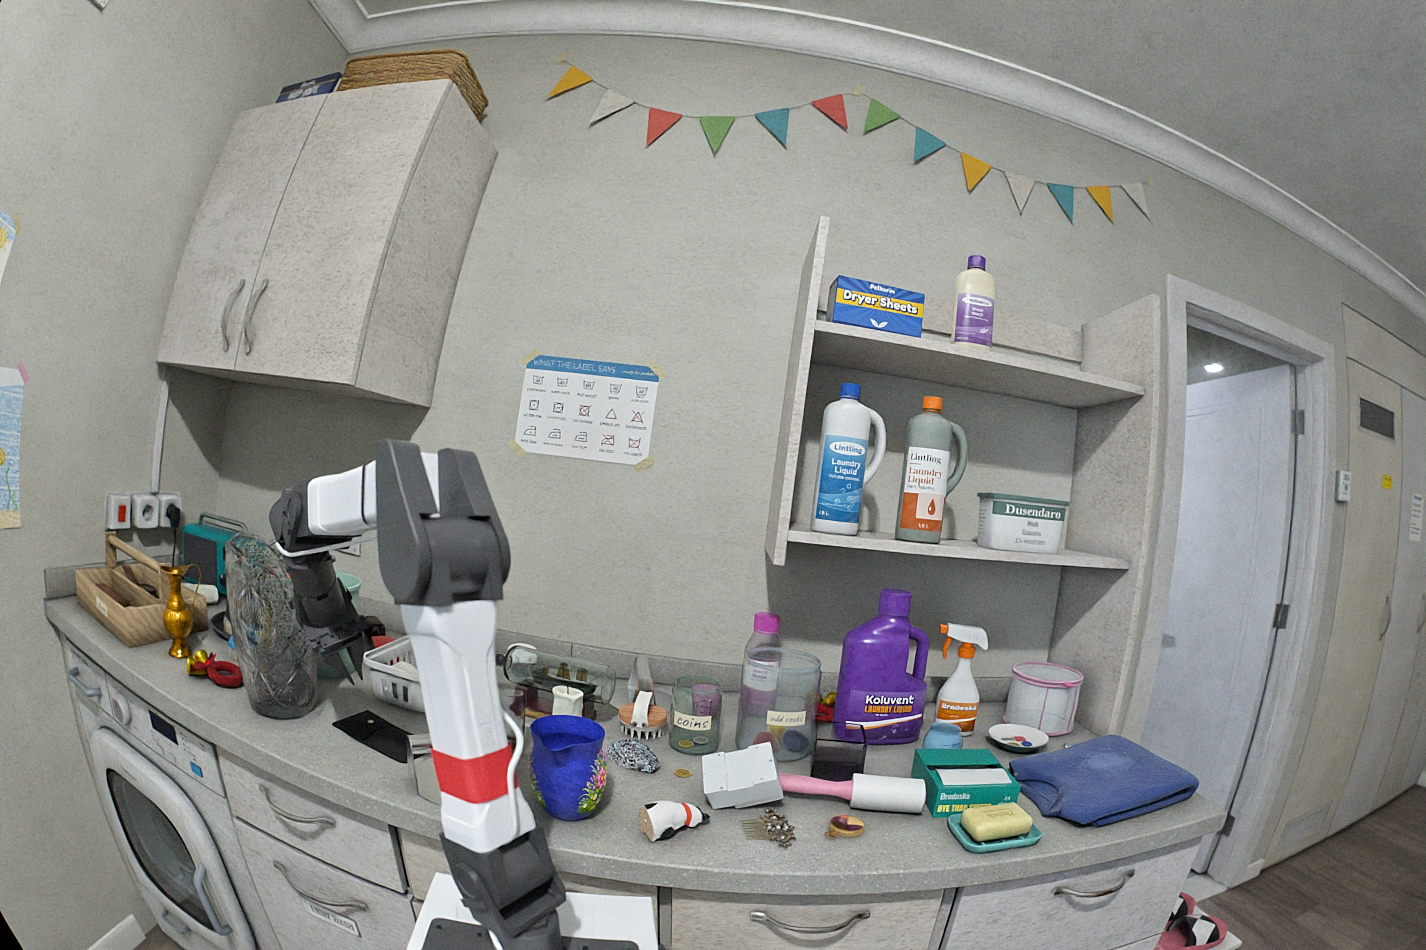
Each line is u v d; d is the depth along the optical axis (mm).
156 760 402
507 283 1141
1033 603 1312
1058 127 1401
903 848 631
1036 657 1309
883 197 1296
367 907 465
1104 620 1121
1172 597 2171
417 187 850
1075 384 1108
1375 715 1602
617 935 400
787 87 1271
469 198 1069
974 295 1060
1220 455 2013
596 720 895
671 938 565
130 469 624
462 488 400
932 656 1265
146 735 399
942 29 1209
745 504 1211
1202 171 1476
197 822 397
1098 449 1244
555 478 1145
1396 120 899
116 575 513
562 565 1139
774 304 1241
